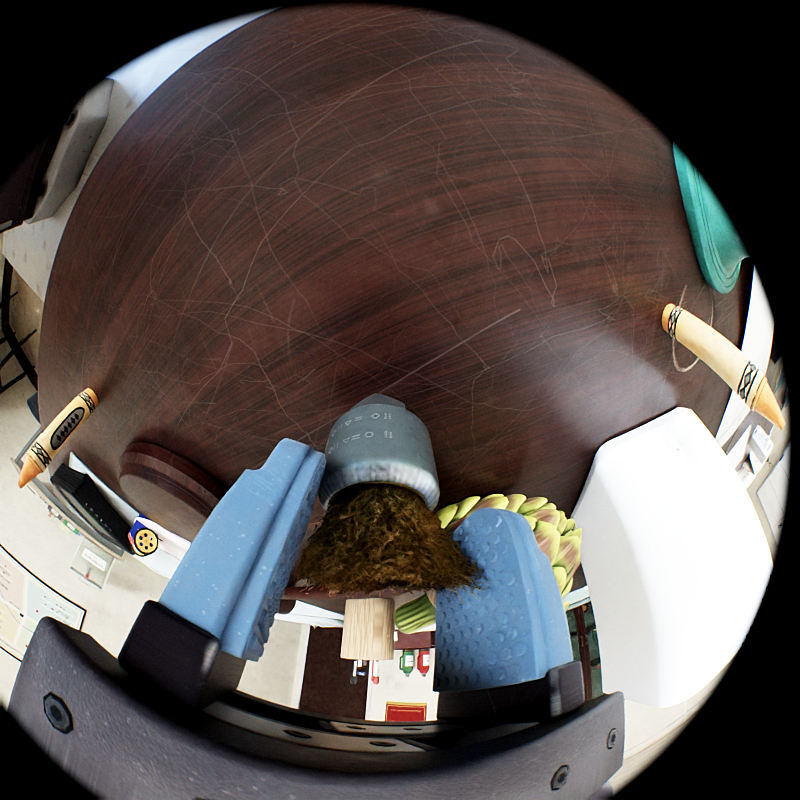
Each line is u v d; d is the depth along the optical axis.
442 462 0.117
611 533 0.081
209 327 0.078
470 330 0.073
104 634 0.907
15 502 0.591
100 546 0.984
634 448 0.076
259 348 0.084
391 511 0.052
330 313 0.074
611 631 0.062
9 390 0.604
